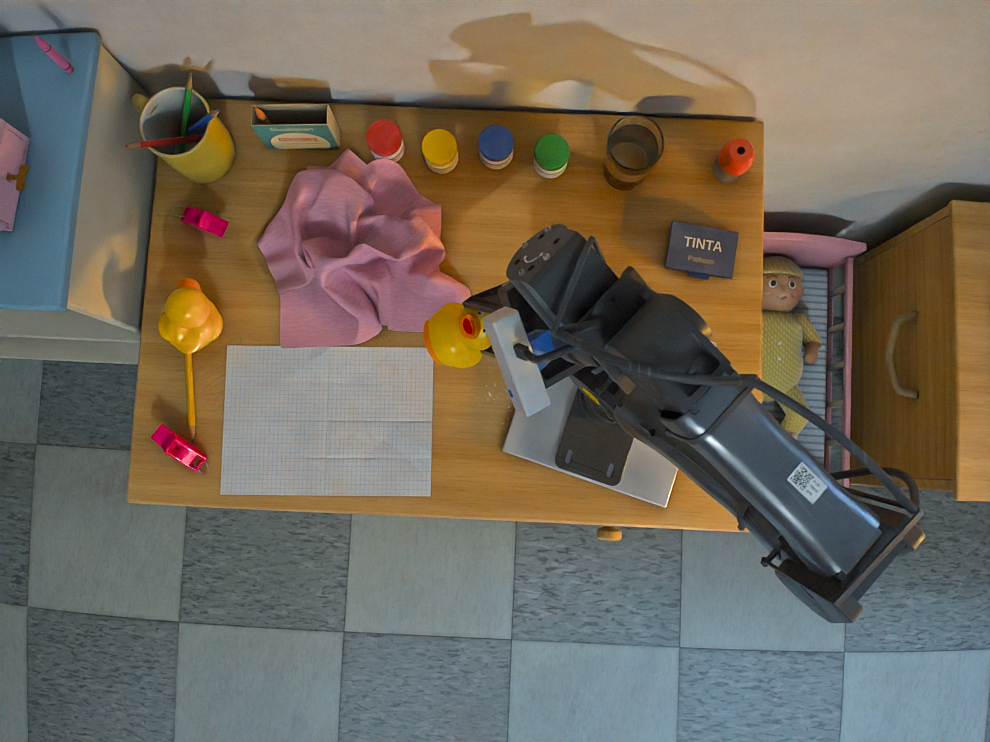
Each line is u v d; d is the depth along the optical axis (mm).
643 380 610
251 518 1512
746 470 602
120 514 1513
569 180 983
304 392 955
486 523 1511
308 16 809
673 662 1483
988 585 1495
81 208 843
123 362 1479
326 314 964
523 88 948
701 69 883
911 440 1259
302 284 958
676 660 1484
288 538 1508
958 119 958
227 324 965
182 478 945
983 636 1485
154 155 1014
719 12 768
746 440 602
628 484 931
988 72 832
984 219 1141
